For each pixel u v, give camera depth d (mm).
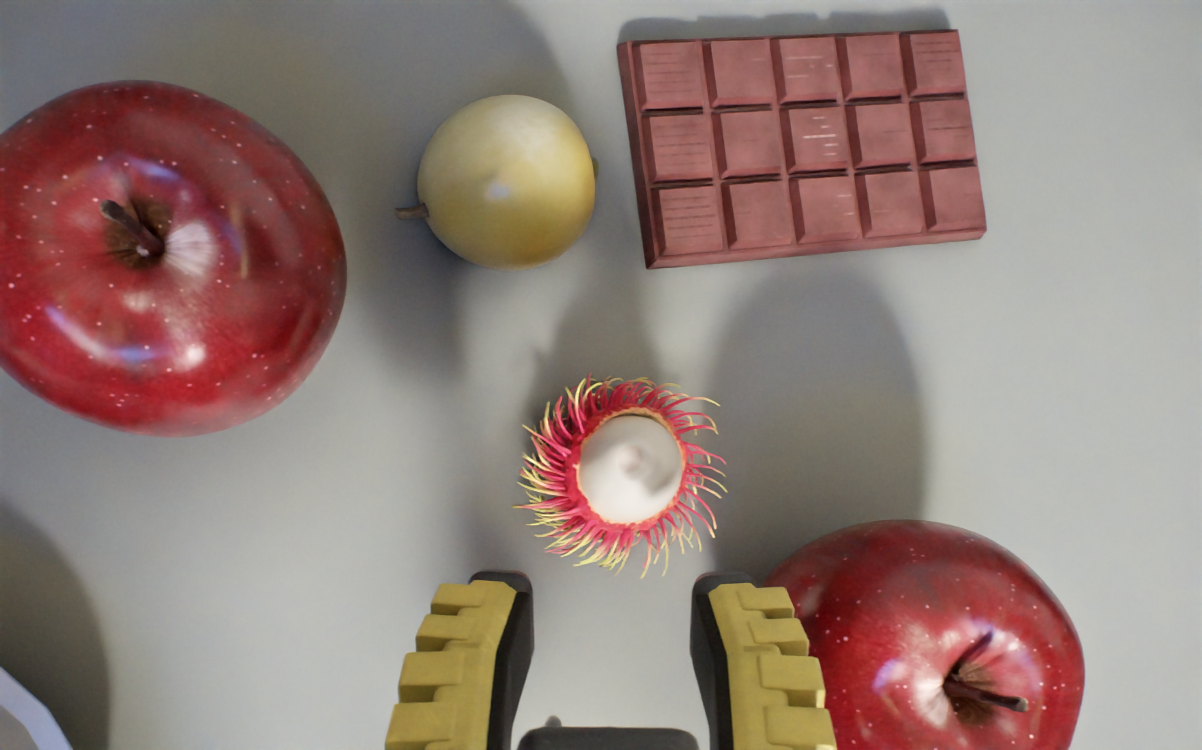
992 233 334
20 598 260
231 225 201
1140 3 354
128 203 199
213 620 270
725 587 216
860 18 329
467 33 298
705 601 214
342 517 280
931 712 231
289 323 211
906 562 238
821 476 314
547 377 296
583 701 292
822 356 317
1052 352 336
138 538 268
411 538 284
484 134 253
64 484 265
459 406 290
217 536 272
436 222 264
